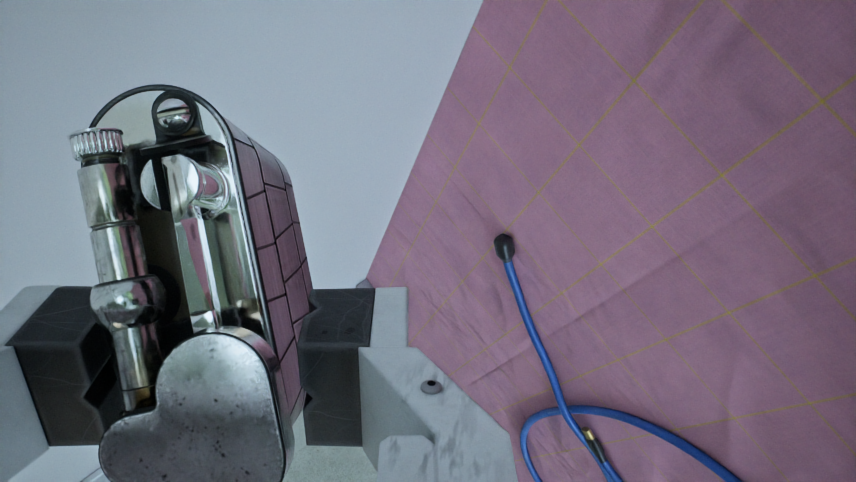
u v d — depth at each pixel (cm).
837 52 24.5
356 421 9.0
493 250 53.7
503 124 43.2
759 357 36.6
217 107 28.6
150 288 8.3
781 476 40.8
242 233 9.2
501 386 68.5
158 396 7.9
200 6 22.7
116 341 8.3
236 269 9.2
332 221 54.0
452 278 63.1
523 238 49.1
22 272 28.9
